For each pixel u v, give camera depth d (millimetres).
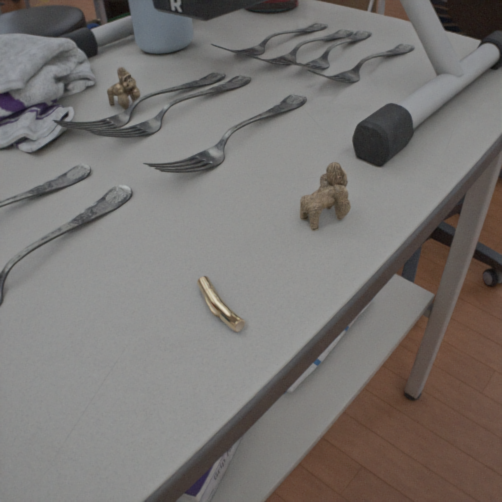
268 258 302
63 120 442
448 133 407
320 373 742
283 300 276
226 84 486
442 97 411
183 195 354
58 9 1037
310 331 259
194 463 211
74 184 371
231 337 259
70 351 255
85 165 384
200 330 263
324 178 315
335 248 306
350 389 718
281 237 316
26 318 272
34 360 250
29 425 222
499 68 516
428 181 355
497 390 1019
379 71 507
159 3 429
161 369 245
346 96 463
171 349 254
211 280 290
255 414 238
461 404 1002
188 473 210
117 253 311
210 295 271
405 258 319
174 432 219
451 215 1351
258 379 239
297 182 360
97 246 317
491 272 1220
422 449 934
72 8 1040
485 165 393
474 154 381
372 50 554
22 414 226
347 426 984
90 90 503
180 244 315
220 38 601
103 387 238
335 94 466
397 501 859
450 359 1090
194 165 371
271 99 462
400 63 523
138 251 311
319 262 297
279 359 247
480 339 1125
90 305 279
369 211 332
